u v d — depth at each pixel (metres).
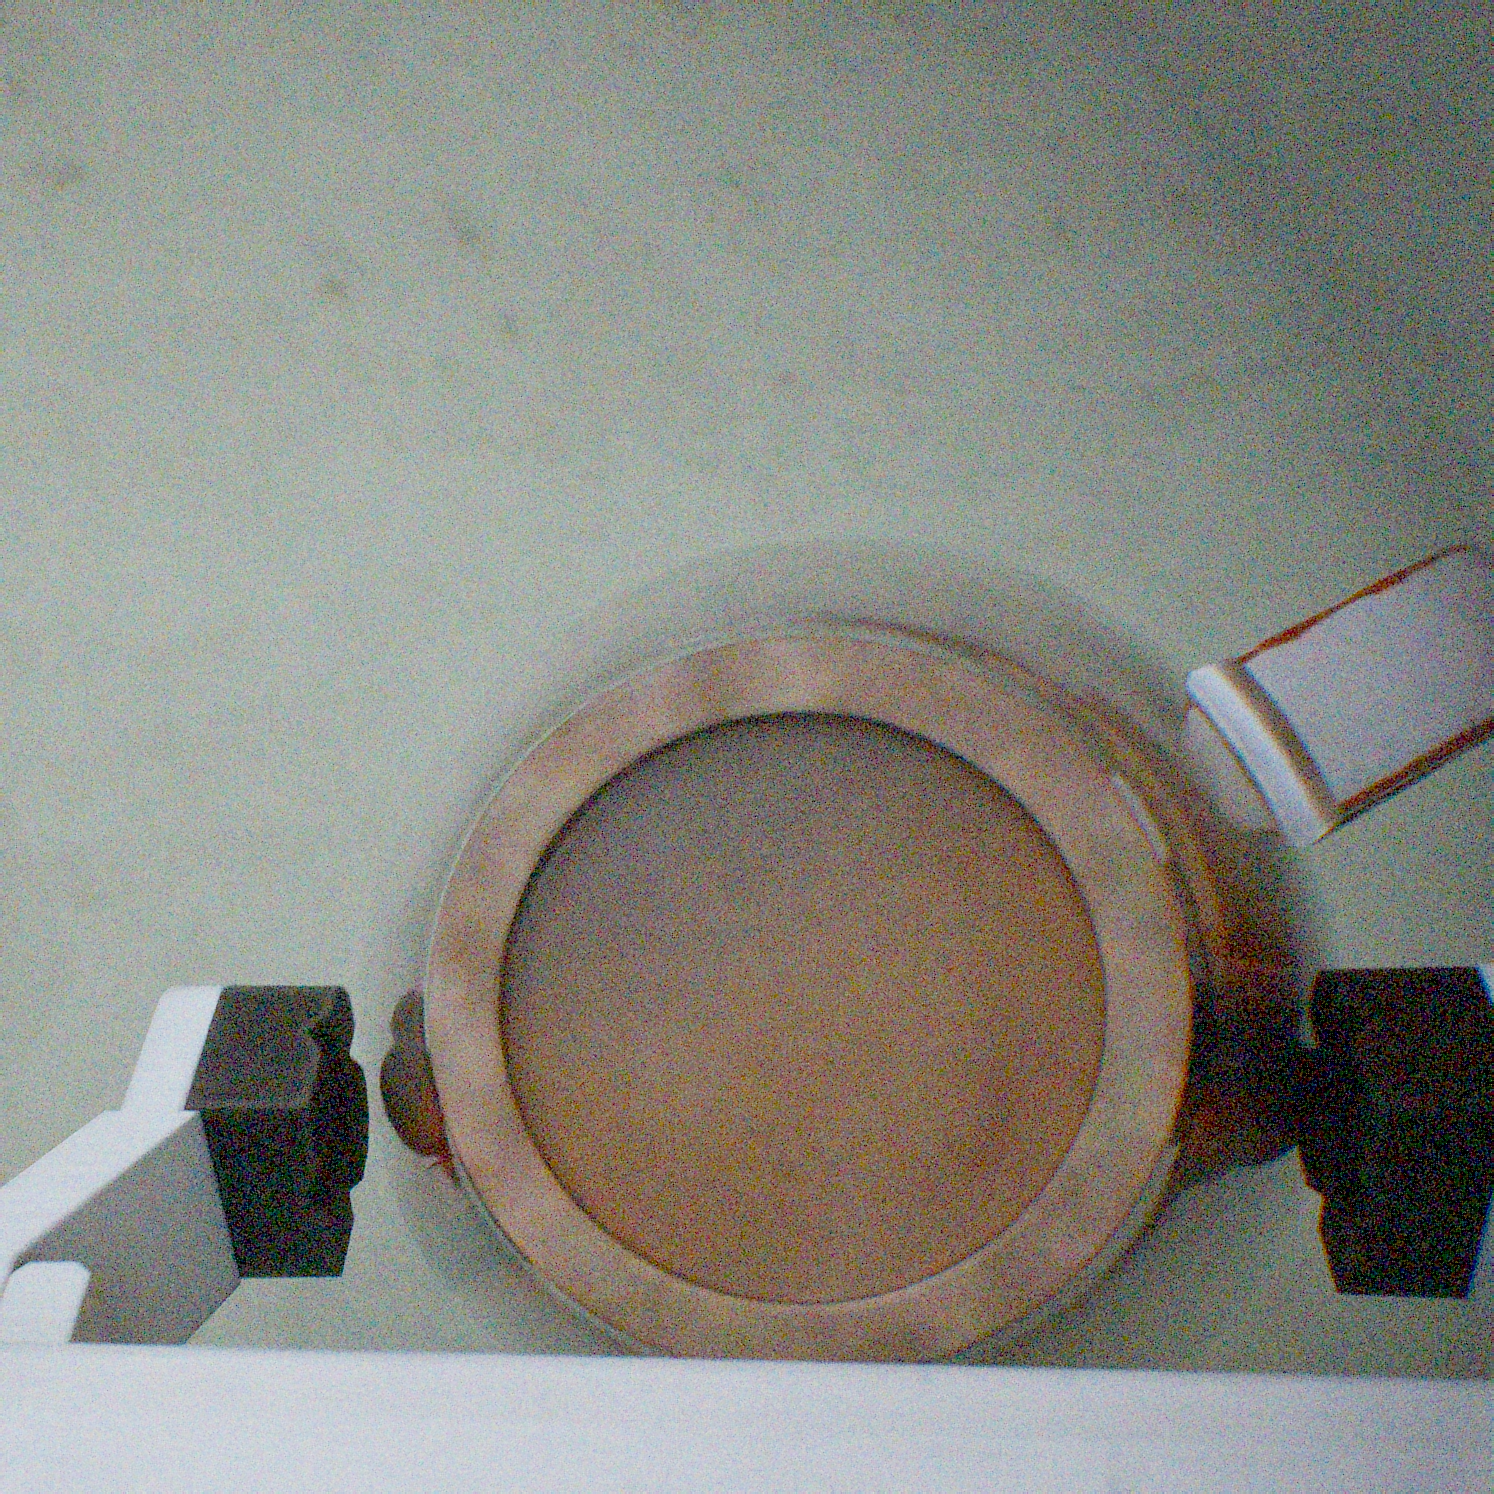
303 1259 0.166
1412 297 0.424
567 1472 0.114
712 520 0.346
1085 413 0.383
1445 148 0.446
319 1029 0.164
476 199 0.358
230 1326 0.271
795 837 0.146
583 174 0.367
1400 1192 0.142
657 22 0.388
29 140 0.334
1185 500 0.382
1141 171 0.413
